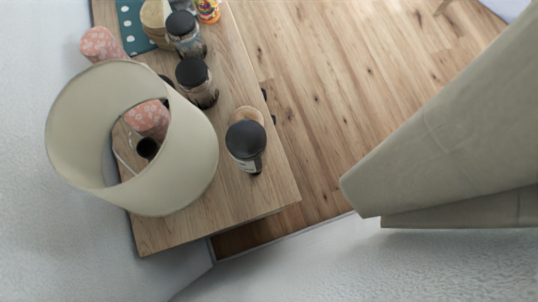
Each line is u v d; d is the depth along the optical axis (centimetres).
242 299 46.2
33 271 33.2
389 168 33.9
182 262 93.4
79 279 42.0
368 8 172.9
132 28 76.3
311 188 145.9
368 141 151.8
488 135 18.2
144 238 63.3
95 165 45.3
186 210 64.8
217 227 63.9
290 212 143.0
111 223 58.4
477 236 31.3
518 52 13.3
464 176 23.0
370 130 153.3
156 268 72.3
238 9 172.6
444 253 30.8
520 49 13.1
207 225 64.0
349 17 171.1
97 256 49.3
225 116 70.3
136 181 31.1
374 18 171.0
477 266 23.4
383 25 169.8
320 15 171.4
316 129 153.6
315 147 151.1
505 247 24.3
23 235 33.7
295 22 170.1
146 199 36.4
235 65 73.6
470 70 17.7
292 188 65.9
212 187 66.0
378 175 37.7
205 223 64.1
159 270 73.7
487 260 23.5
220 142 68.7
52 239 39.3
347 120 154.7
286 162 67.4
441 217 34.4
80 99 37.4
